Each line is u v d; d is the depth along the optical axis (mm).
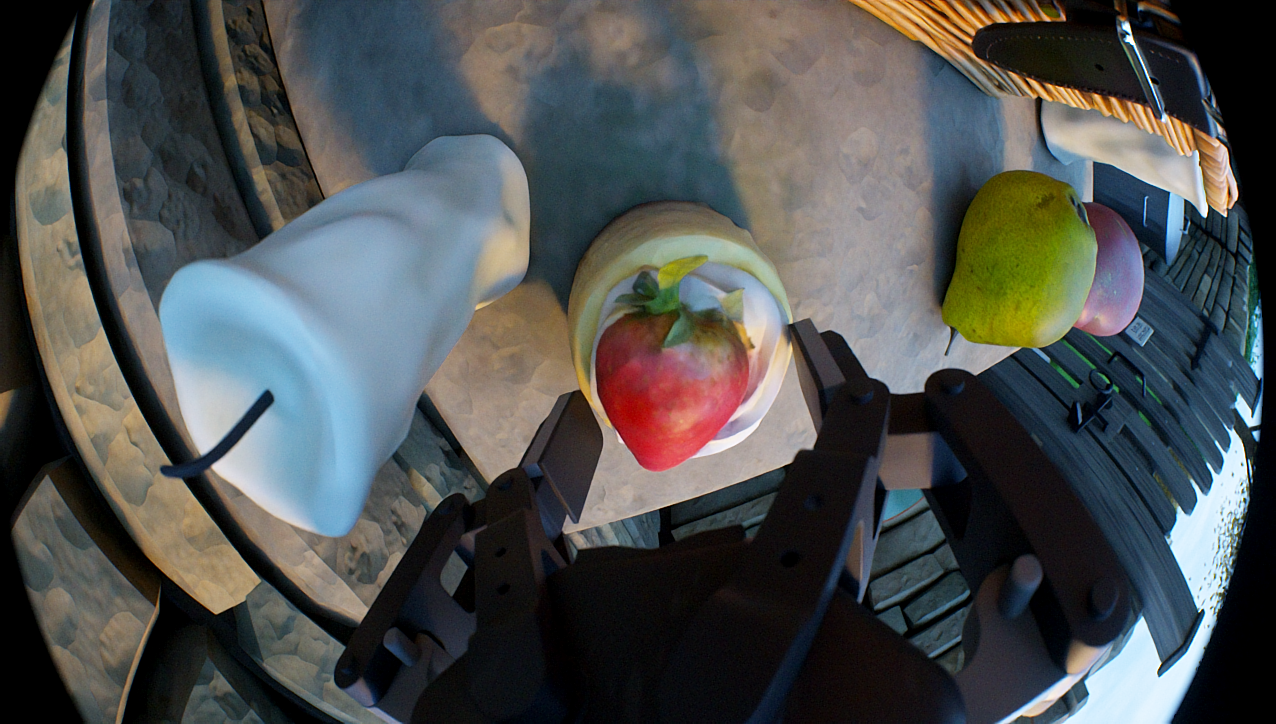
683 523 855
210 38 69
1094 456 366
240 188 111
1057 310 82
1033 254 86
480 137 116
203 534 66
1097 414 397
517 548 65
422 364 60
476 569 64
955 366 175
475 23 102
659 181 133
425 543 85
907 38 101
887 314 159
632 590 56
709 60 112
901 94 113
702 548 59
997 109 108
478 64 109
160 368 61
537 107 118
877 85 112
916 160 126
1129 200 500
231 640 71
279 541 92
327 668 94
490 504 90
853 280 151
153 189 54
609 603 55
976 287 120
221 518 85
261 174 113
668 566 58
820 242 144
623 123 123
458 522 91
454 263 74
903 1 78
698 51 111
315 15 87
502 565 63
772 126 123
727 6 102
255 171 111
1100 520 311
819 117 121
